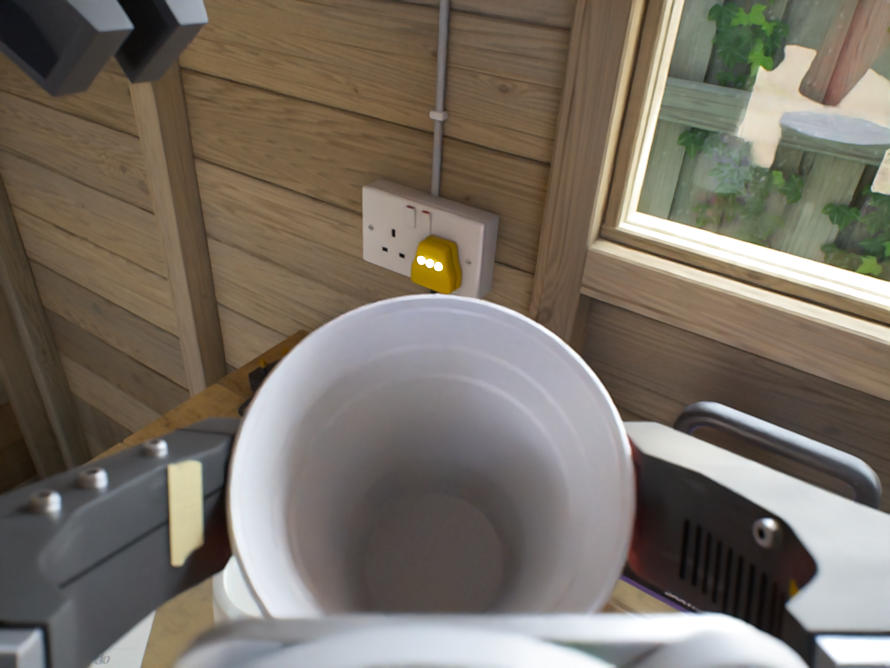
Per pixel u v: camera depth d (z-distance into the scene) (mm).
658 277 533
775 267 513
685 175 1315
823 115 1090
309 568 153
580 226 552
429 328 156
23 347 1456
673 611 526
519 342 152
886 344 460
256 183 826
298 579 141
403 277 755
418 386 174
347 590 191
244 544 127
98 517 104
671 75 1247
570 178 538
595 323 638
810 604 77
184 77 815
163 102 808
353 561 213
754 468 121
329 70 685
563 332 609
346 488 195
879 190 1122
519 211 632
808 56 1112
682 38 1209
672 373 615
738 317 511
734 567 111
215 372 1043
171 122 827
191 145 864
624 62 478
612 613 522
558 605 133
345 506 200
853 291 487
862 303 479
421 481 230
